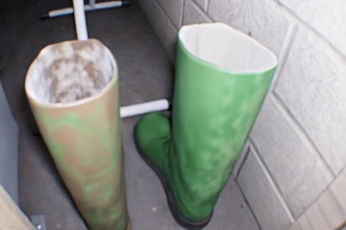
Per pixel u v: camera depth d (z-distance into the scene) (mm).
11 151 544
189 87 301
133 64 857
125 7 1127
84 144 242
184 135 358
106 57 291
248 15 433
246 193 558
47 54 288
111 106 237
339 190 240
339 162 304
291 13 336
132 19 1055
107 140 256
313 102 335
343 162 297
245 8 436
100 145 254
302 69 343
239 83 252
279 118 413
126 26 1015
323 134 326
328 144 320
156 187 580
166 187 545
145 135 612
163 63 868
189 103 314
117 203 366
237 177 586
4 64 837
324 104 316
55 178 574
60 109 207
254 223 533
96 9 1109
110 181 309
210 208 465
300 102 360
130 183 582
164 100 721
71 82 336
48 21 1035
